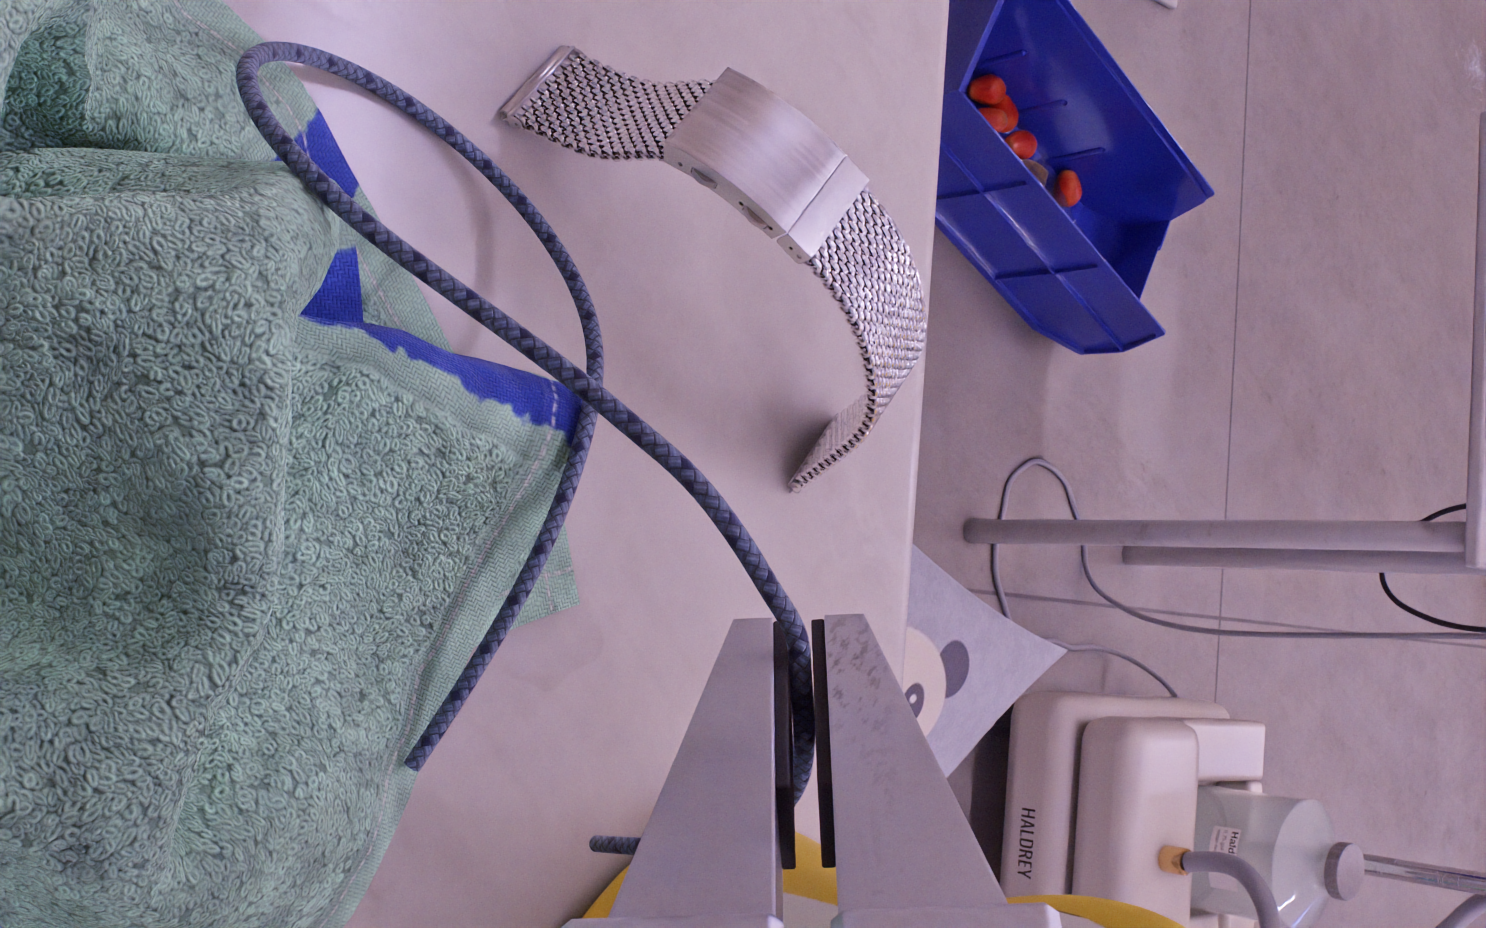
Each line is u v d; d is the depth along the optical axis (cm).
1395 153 262.6
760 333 36.7
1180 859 173.5
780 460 37.1
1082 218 205.1
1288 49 240.5
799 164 30.4
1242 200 231.3
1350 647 250.9
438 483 28.0
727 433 36.0
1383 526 151.2
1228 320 228.5
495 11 32.1
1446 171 274.9
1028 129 196.7
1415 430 266.1
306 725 26.9
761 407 36.7
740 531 22.7
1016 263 188.4
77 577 23.4
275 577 23.1
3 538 23.4
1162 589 217.0
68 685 22.5
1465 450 278.5
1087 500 206.2
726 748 21.8
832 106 38.3
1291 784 238.9
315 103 29.0
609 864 33.8
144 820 22.4
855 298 30.9
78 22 23.5
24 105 24.8
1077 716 180.5
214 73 27.2
